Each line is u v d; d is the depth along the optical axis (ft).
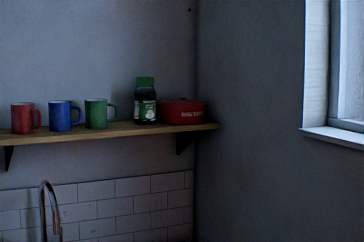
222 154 6.547
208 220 6.943
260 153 5.854
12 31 5.796
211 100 6.695
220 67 6.461
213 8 6.506
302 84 5.163
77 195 6.422
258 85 5.808
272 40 5.532
